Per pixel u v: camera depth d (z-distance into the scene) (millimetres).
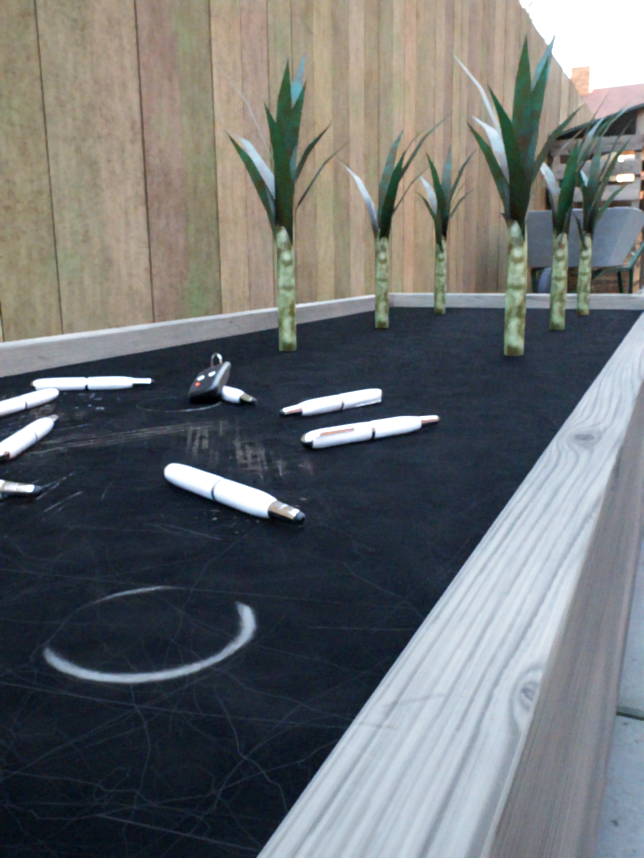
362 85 2362
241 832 205
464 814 153
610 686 557
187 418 748
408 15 2679
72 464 582
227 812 212
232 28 1683
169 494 504
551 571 271
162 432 688
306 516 457
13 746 243
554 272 1553
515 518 326
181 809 214
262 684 276
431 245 3132
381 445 628
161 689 274
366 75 2386
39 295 1233
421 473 545
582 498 352
